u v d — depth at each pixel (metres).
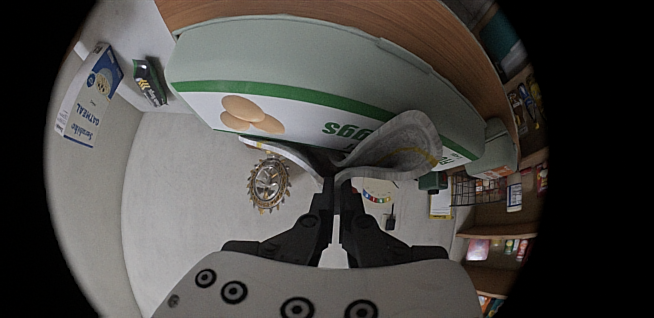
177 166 0.411
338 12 0.064
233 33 0.052
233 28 0.052
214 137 0.447
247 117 0.094
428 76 0.055
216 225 0.378
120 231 0.283
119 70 0.128
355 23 0.069
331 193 0.083
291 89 0.062
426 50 0.064
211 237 0.366
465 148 0.063
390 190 0.313
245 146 0.448
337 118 0.078
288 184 0.306
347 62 0.053
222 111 0.089
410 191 0.450
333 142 0.113
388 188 0.314
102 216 0.189
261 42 0.052
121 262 0.213
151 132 0.431
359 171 0.077
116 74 0.123
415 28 0.052
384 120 0.069
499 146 0.053
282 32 0.053
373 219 0.058
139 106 0.335
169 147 0.424
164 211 0.364
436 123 0.057
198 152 0.430
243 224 0.388
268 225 0.394
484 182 0.220
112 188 0.280
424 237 0.403
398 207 0.431
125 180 0.361
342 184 0.091
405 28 0.057
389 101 0.056
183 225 0.363
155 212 0.357
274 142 0.129
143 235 0.319
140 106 0.335
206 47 0.051
